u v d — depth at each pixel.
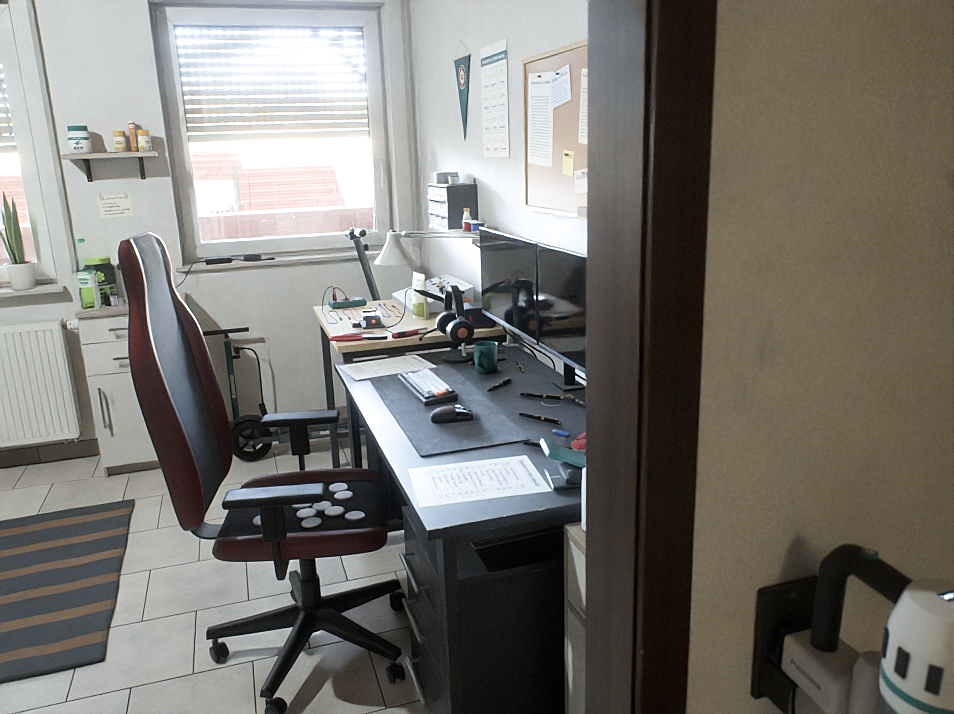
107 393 3.601
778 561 0.937
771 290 0.838
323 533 2.053
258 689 2.203
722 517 0.893
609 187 0.826
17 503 3.465
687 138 0.747
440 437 2.040
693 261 0.782
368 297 4.251
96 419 3.613
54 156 3.604
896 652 0.734
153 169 3.769
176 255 3.895
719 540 0.900
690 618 0.915
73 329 3.742
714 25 0.728
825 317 0.870
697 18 0.721
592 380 0.919
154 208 3.812
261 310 4.089
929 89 0.840
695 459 0.842
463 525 1.575
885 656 0.754
